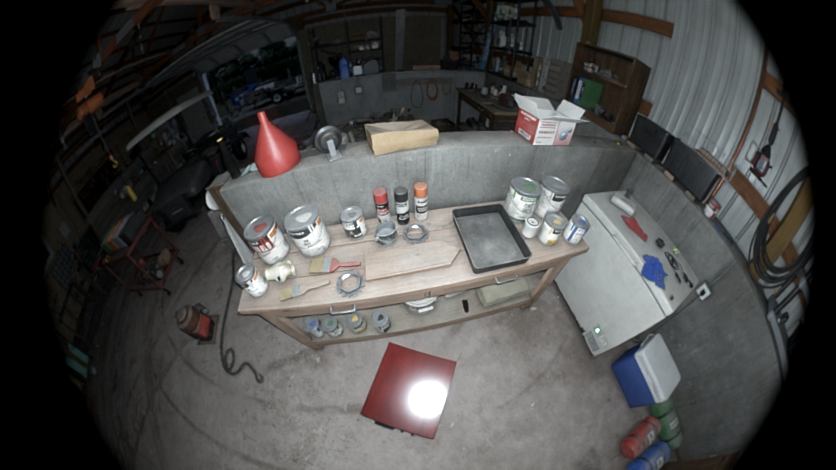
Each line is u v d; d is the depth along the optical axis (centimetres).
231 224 101.4
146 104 269.5
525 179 108.4
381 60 492.8
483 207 113.3
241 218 94.4
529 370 127.1
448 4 404.9
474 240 103.9
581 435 87.4
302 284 85.4
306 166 87.8
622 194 128.0
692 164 74.1
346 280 89.2
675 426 52.2
